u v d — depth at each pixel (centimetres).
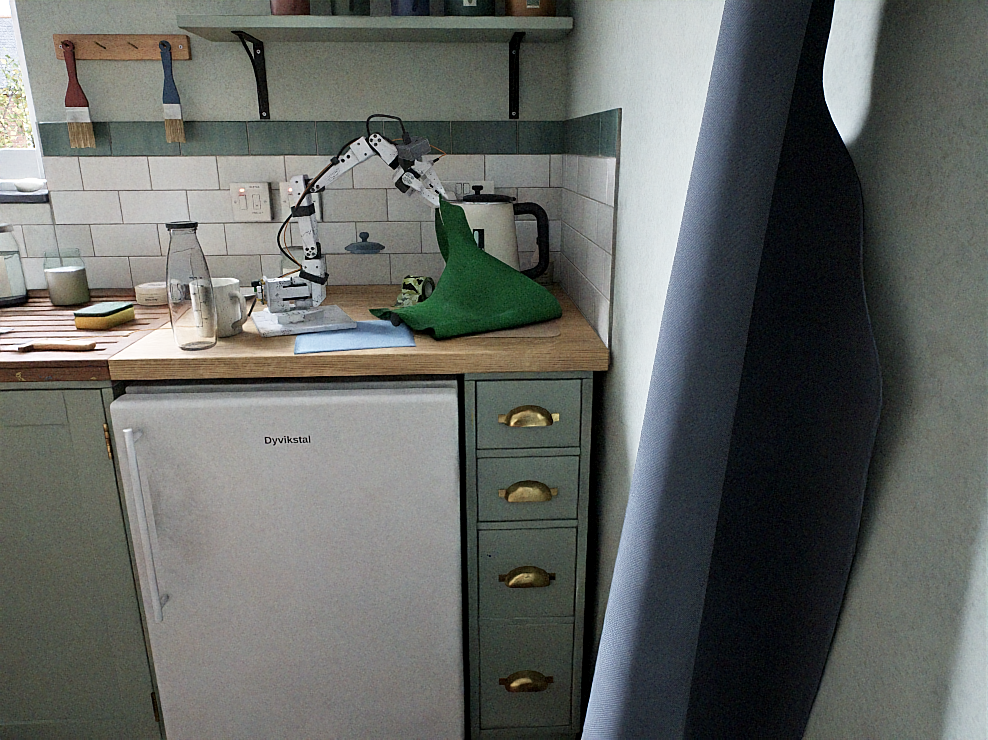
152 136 159.9
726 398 42.8
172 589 121.0
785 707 56.4
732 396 43.1
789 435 53.4
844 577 46.1
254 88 158.9
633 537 48.5
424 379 120.1
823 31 43.8
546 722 141.4
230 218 166.1
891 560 42.4
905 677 41.2
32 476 121.4
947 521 37.4
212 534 118.4
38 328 133.9
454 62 159.5
